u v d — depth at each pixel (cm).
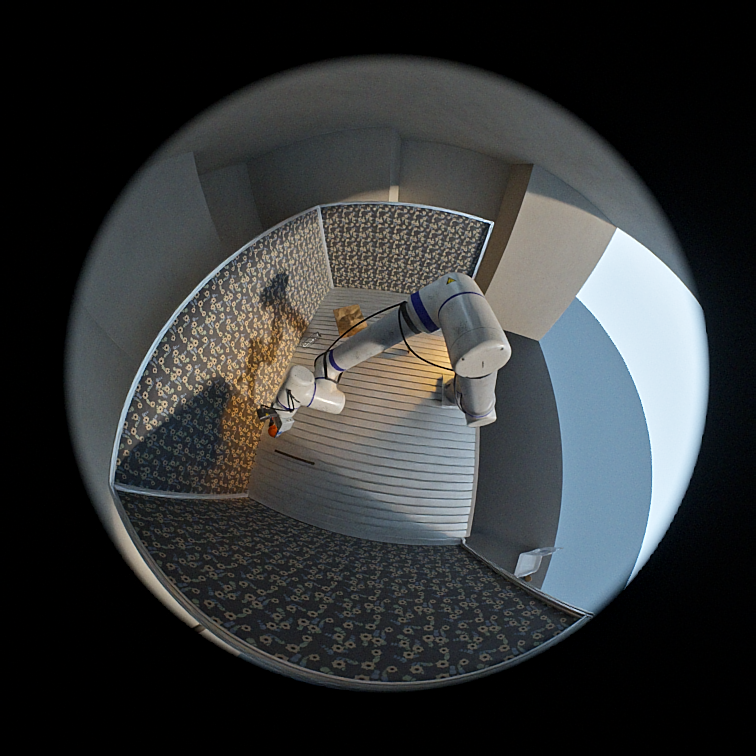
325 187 120.5
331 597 20.7
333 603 18.3
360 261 138.5
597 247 84.0
